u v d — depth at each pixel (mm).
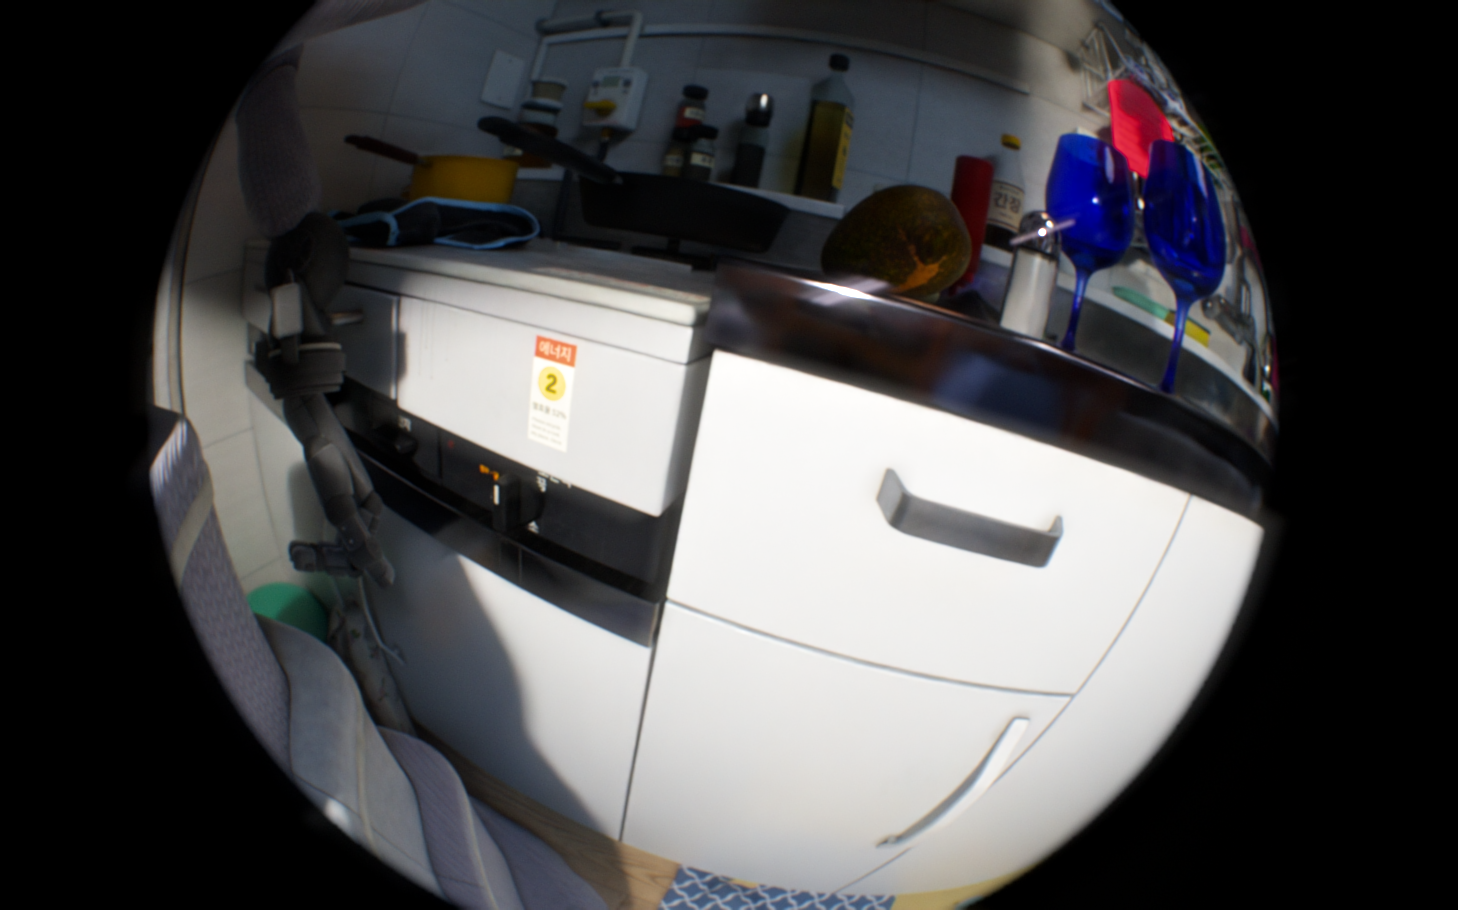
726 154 809
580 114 873
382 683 464
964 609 240
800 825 329
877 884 338
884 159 728
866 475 242
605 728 361
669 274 406
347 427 385
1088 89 504
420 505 355
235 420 478
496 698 409
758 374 248
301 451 443
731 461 264
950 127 674
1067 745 230
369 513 256
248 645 116
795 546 263
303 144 212
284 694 137
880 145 724
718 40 754
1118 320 568
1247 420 458
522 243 445
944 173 701
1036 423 195
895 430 233
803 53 717
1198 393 521
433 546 372
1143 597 198
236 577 129
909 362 209
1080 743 225
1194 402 528
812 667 279
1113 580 204
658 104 822
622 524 296
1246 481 140
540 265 316
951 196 566
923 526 208
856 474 244
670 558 319
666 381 252
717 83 779
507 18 723
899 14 635
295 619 476
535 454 290
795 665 282
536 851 384
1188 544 179
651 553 294
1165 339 537
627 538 297
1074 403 186
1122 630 207
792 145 770
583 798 424
